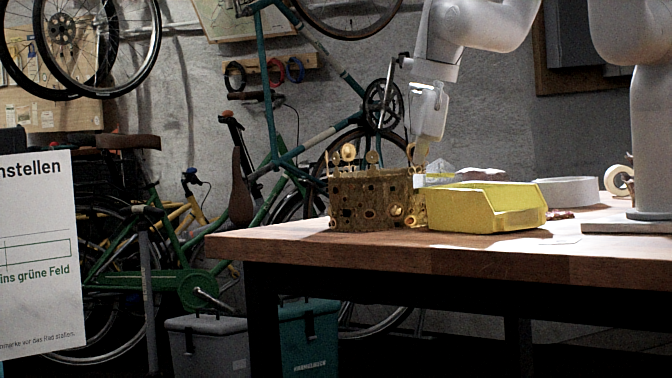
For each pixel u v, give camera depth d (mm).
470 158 5933
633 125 2081
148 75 7501
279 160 5157
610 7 1996
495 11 2223
